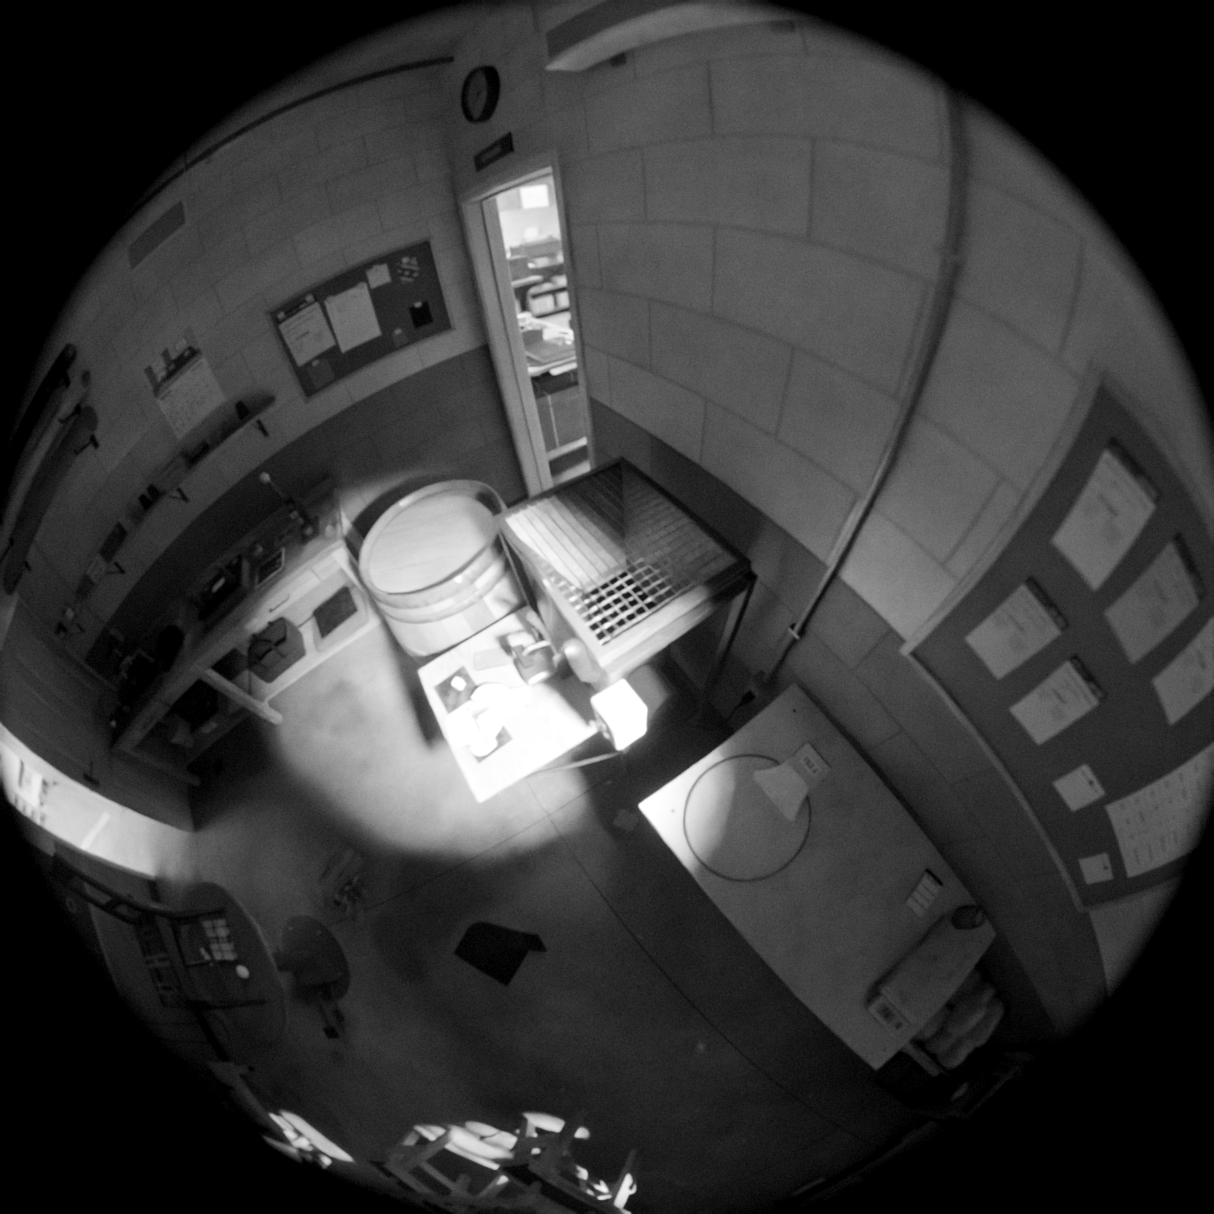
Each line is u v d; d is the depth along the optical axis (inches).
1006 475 13.10
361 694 78.52
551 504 42.46
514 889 56.30
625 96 11.04
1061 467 9.32
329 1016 34.90
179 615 50.61
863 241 11.75
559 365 86.57
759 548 37.13
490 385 76.08
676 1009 42.20
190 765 65.51
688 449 38.14
